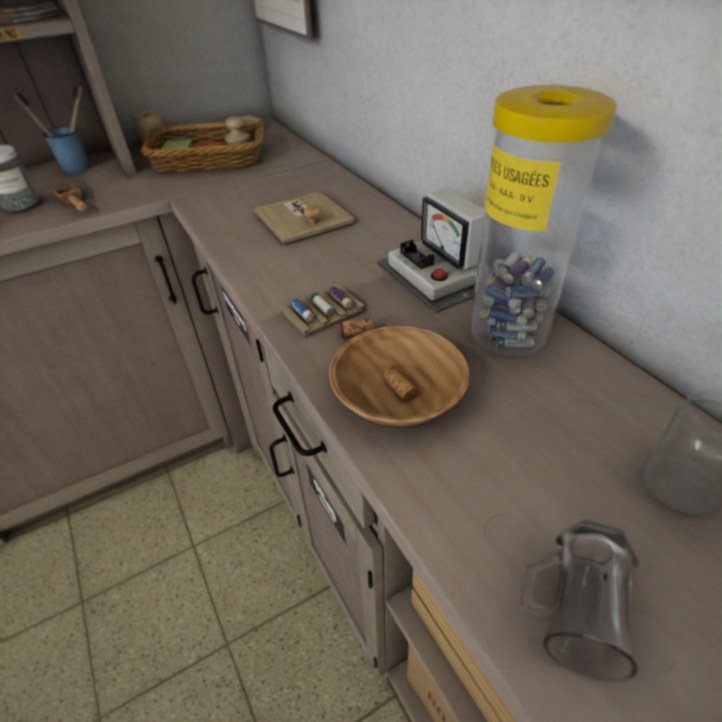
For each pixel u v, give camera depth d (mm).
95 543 1467
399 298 797
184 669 1216
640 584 458
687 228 567
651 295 637
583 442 577
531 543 490
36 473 1370
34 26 972
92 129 1299
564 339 710
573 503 521
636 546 484
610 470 548
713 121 506
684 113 527
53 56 1179
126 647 1257
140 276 1201
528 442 580
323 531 1088
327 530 1038
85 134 1297
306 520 1209
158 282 1225
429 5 792
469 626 437
